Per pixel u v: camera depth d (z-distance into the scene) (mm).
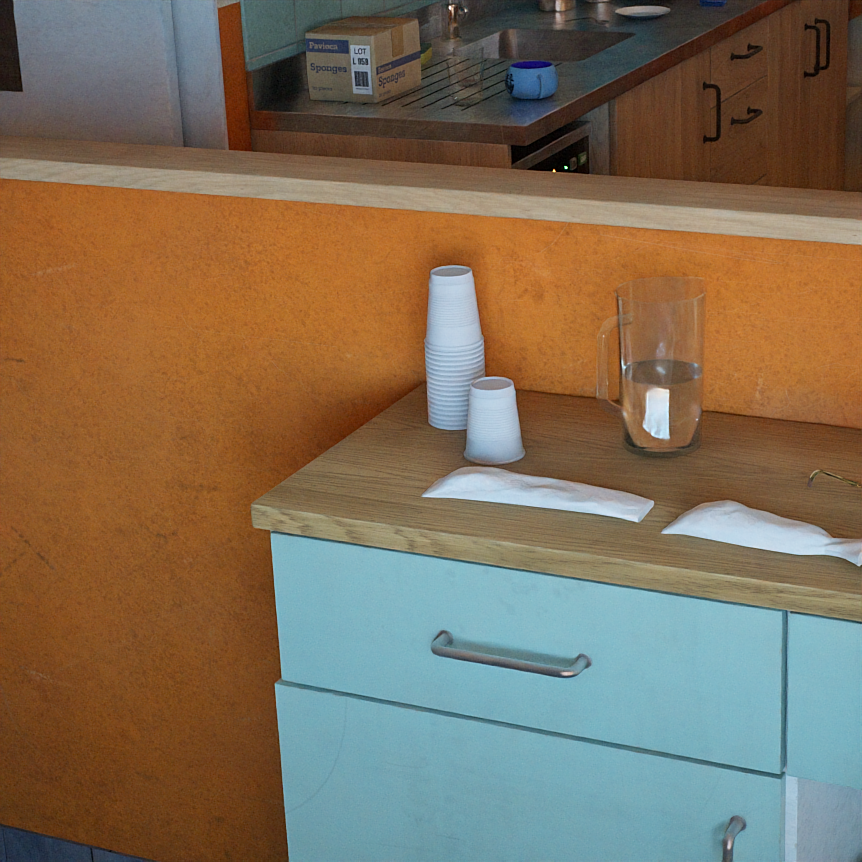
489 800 2336
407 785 2380
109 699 3147
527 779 2303
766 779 2169
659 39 4892
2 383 3035
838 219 2391
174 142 4268
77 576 3094
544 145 4373
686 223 2473
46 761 3249
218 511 2938
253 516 2343
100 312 2914
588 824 2287
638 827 2259
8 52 4371
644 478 2354
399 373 2732
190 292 2836
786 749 2170
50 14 4295
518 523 2251
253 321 2806
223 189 2743
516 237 2591
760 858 2204
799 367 2483
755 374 2511
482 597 2250
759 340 2494
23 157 2880
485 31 5100
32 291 2955
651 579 2144
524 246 2591
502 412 2401
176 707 3093
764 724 2149
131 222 2841
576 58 5081
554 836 2313
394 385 2741
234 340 2830
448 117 4195
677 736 2200
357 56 4335
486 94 4391
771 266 2457
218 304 2822
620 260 2540
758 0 5339
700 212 2461
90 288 2908
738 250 2469
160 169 2779
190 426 2911
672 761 2213
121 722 3152
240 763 3074
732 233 2452
